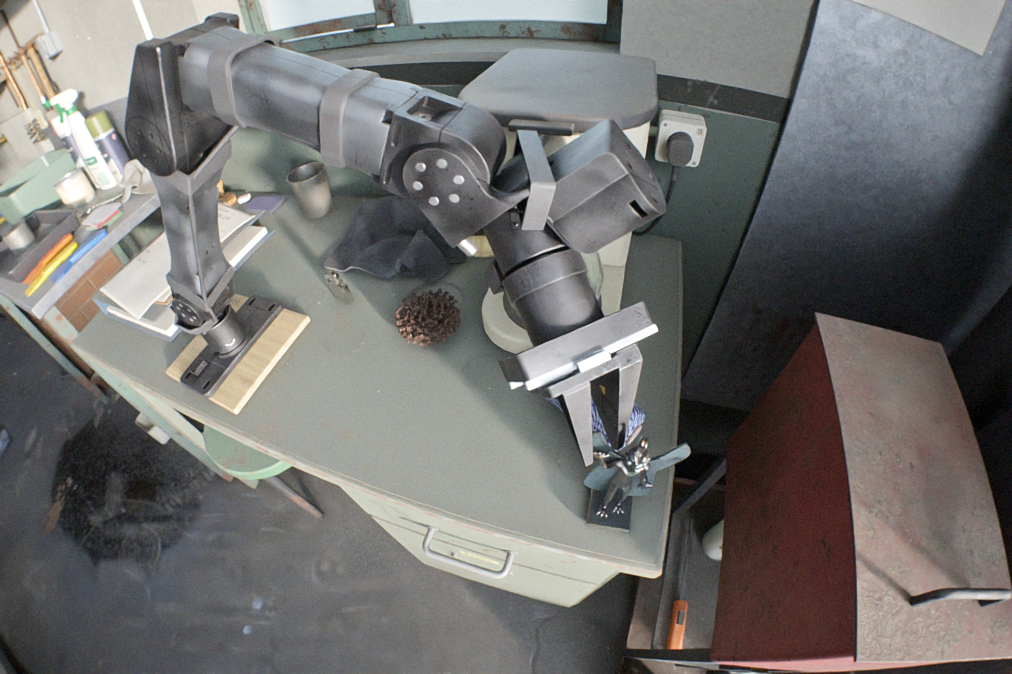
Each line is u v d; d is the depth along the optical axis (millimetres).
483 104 319
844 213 527
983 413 405
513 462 445
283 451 467
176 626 883
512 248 283
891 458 258
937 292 536
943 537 206
